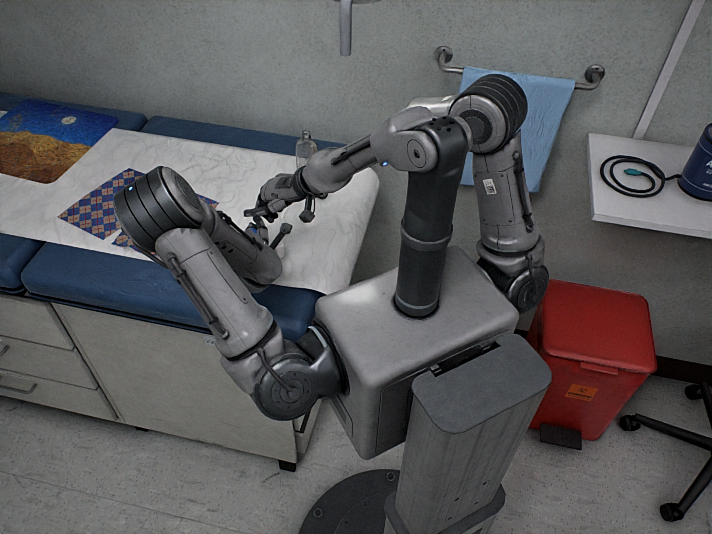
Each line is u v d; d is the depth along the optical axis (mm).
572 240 1747
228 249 927
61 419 1940
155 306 1244
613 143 1435
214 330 765
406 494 901
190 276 744
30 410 1961
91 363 1597
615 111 1424
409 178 673
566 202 1652
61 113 1703
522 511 1758
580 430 1880
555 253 1799
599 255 1765
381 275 869
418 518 900
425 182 649
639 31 1279
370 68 1490
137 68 1654
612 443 1913
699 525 1739
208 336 1352
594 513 1758
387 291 846
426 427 718
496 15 1324
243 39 1512
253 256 997
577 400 1759
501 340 769
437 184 634
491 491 954
